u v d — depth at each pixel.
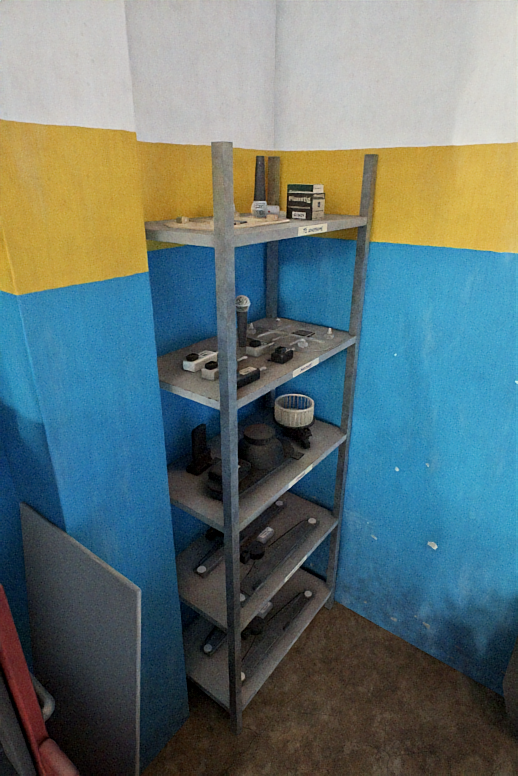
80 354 0.947
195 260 1.438
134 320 1.034
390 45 1.281
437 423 1.563
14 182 0.765
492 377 1.406
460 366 1.454
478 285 1.346
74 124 0.819
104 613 0.980
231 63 1.352
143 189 1.223
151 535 1.267
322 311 1.691
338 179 1.494
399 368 1.581
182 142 1.285
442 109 1.256
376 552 1.912
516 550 1.541
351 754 1.586
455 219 1.326
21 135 0.755
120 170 0.913
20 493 1.134
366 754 1.586
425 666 1.872
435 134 1.286
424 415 1.582
